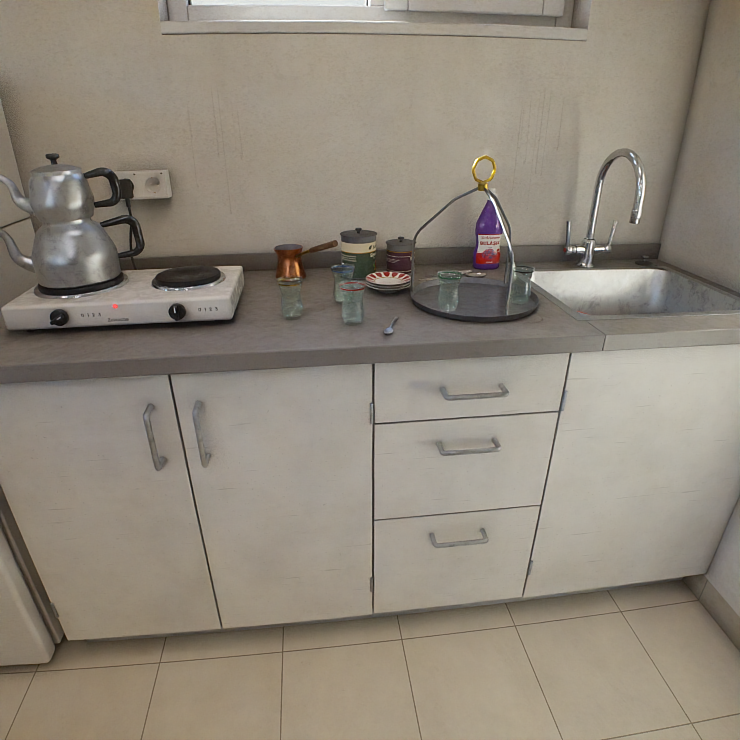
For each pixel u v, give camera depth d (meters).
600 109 1.396
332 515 1.180
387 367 1.026
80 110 1.251
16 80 1.203
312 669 1.316
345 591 1.298
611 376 1.100
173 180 1.352
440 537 1.252
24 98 1.222
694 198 1.429
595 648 1.360
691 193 1.439
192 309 1.053
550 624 1.431
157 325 1.085
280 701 1.239
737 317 1.124
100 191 1.341
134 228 1.131
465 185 1.449
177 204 1.380
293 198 1.410
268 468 1.100
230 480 1.103
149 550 1.164
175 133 1.302
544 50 1.315
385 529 1.218
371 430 1.088
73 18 1.163
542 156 1.437
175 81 1.250
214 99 1.278
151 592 1.223
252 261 1.462
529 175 1.456
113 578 1.190
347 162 1.385
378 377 1.033
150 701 1.233
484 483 1.191
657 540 1.358
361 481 1.145
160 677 1.290
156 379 0.978
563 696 1.243
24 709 1.203
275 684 1.279
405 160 1.400
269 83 1.277
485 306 1.177
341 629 1.425
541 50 1.314
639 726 1.170
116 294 1.069
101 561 1.163
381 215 1.459
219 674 1.301
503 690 1.261
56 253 1.023
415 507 1.198
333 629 1.425
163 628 1.284
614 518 1.298
